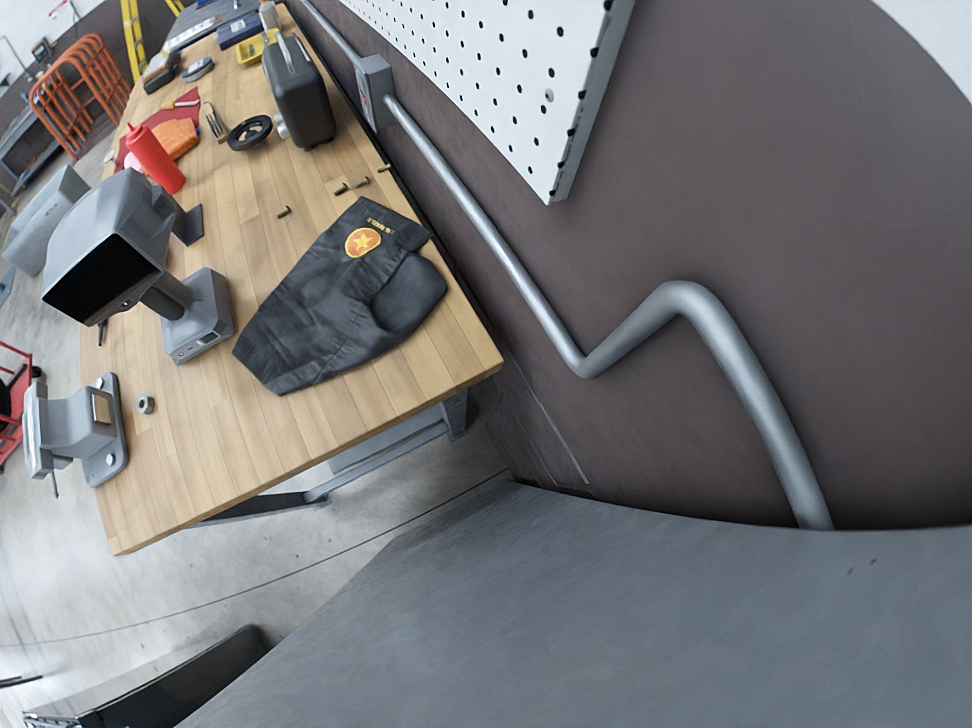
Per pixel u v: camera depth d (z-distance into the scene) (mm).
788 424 129
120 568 941
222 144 573
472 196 373
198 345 404
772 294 124
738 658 71
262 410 407
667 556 173
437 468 1245
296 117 471
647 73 122
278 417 406
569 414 434
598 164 188
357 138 571
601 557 227
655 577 159
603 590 179
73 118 1840
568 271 282
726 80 92
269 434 398
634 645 114
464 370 439
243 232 495
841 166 70
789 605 76
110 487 343
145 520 337
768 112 85
